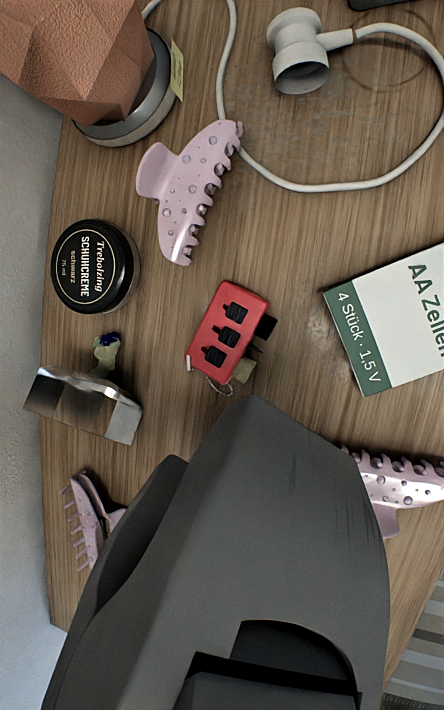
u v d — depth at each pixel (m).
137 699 0.058
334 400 0.240
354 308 0.212
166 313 0.268
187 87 0.238
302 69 0.211
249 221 0.240
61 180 0.281
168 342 0.271
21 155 0.258
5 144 0.241
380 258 0.219
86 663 0.079
